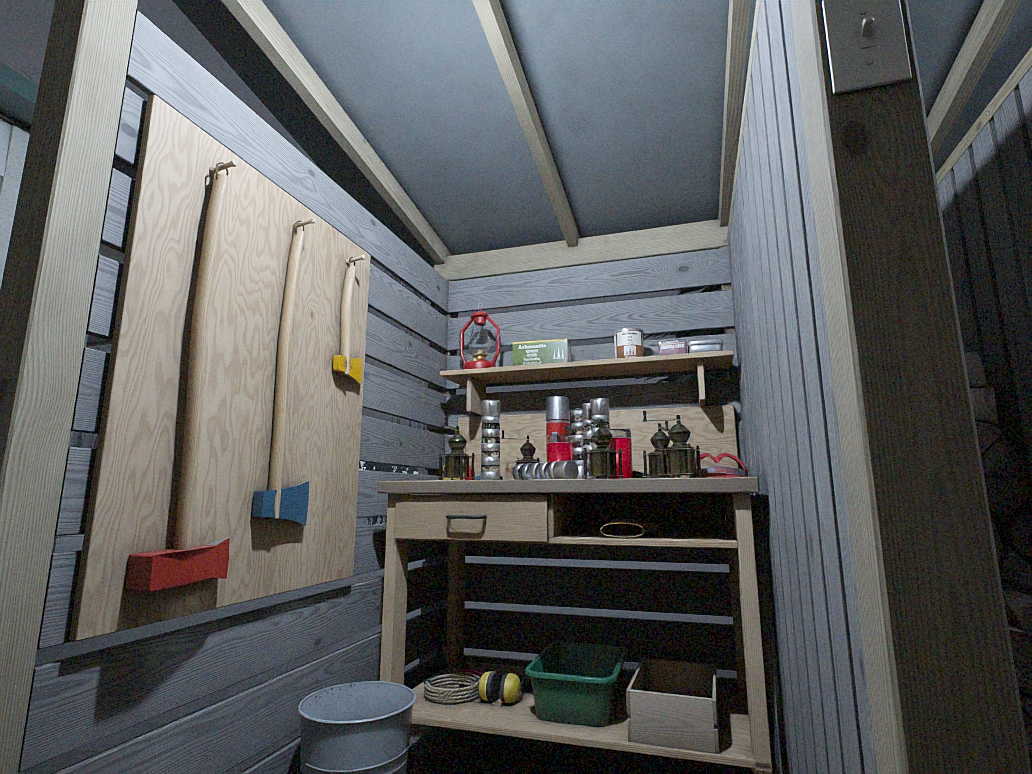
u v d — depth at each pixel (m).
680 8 1.494
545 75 1.707
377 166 2.025
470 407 2.172
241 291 1.295
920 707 0.465
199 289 1.146
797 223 0.872
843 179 0.562
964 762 0.450
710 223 2.228
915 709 0.466
